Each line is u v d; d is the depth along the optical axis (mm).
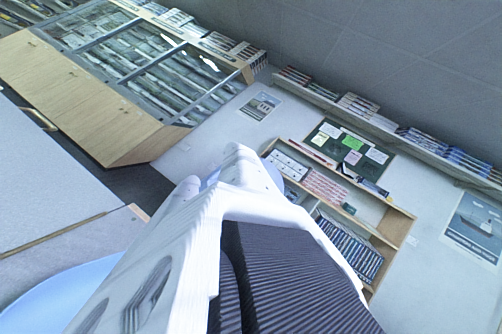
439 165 1291
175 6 1883
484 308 1076
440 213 1292
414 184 1376
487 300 1092
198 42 1453
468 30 609
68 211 180
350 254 1012
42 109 1179
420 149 1203
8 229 141
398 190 1356
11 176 180
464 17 583
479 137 1090
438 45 714
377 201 1312
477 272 1149
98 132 1114
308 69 1518
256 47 1515
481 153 1234
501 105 804
